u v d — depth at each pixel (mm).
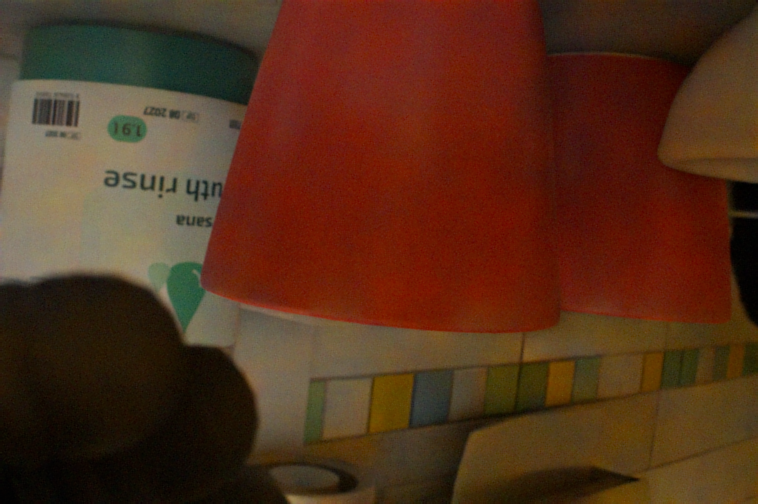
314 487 580
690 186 319
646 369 1058
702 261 319
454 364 800
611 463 1023
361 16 235
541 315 247
